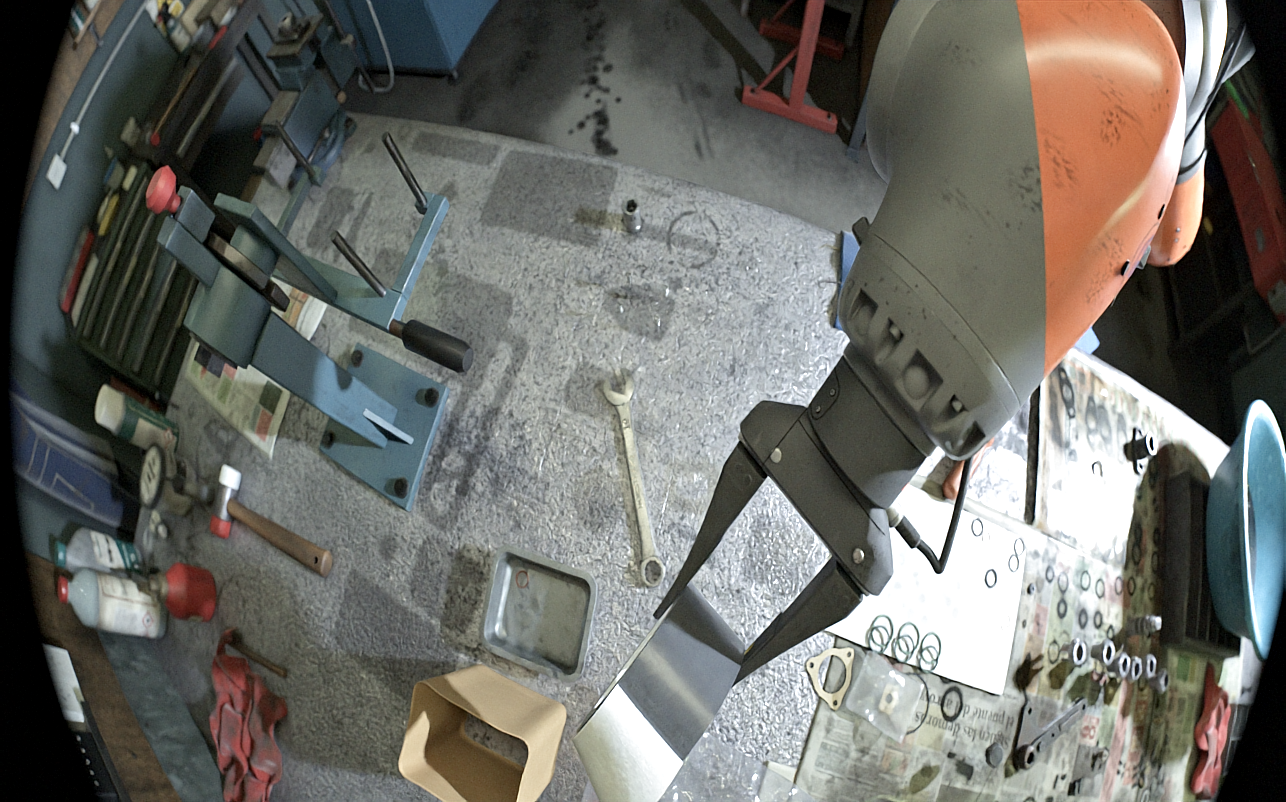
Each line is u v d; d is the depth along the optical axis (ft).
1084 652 1.338
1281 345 2.752
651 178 2.322
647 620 1.717
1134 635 1.447
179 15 3.529
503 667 1.679
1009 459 1.796
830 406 0.688
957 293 0.506
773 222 2.209
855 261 0.680
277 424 2.020
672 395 1.978
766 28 6.665
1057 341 0.476
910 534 0.689
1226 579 1.096
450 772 1.285
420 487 1.909
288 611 1.745
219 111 3.952
